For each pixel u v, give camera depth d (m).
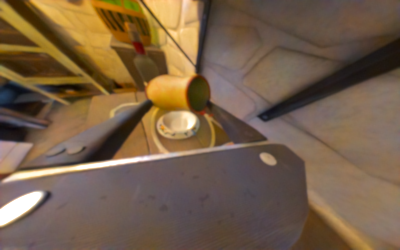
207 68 0.308
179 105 0.098
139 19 0.495
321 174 0.159
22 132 0.795
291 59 0.132
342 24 0.091
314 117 0.135
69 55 0.862
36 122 0.855
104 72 1.252
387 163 0.101
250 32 0.163
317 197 0.183
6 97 0.930
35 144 0.767
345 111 0.111
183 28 0.336
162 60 0.666
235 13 0.174
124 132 0.055
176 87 0.088
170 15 0.372
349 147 0.119
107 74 1.288
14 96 0.987
